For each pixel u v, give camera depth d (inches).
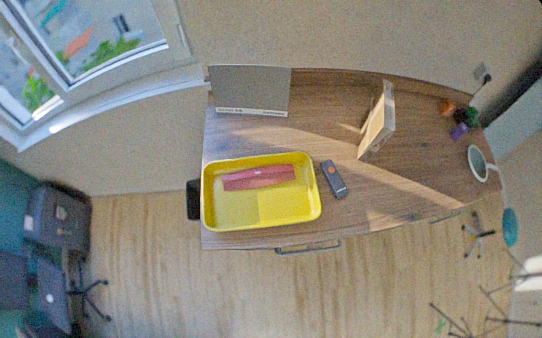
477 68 15.88
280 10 14.13
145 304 42.53
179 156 38.03
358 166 18.89
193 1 12.04
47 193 32.11
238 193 18.03
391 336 37.33
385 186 18.05
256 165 18.83
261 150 19.68
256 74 17.15
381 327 39.07
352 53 18.89
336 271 46.60
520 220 36.05
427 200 17.29
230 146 19.92
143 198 54.68
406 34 15.02
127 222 51.76
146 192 55.40
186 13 13.06
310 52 19.05
